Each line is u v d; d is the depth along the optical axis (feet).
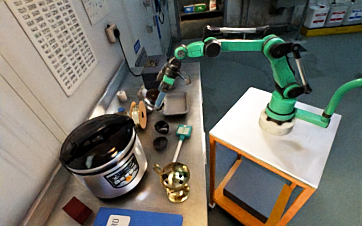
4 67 1.856
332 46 10.542
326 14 11.211
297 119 2.742
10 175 1.865
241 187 4.046
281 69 2.039
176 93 3.592
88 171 1.735
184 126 2.907
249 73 9.421
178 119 3.164
